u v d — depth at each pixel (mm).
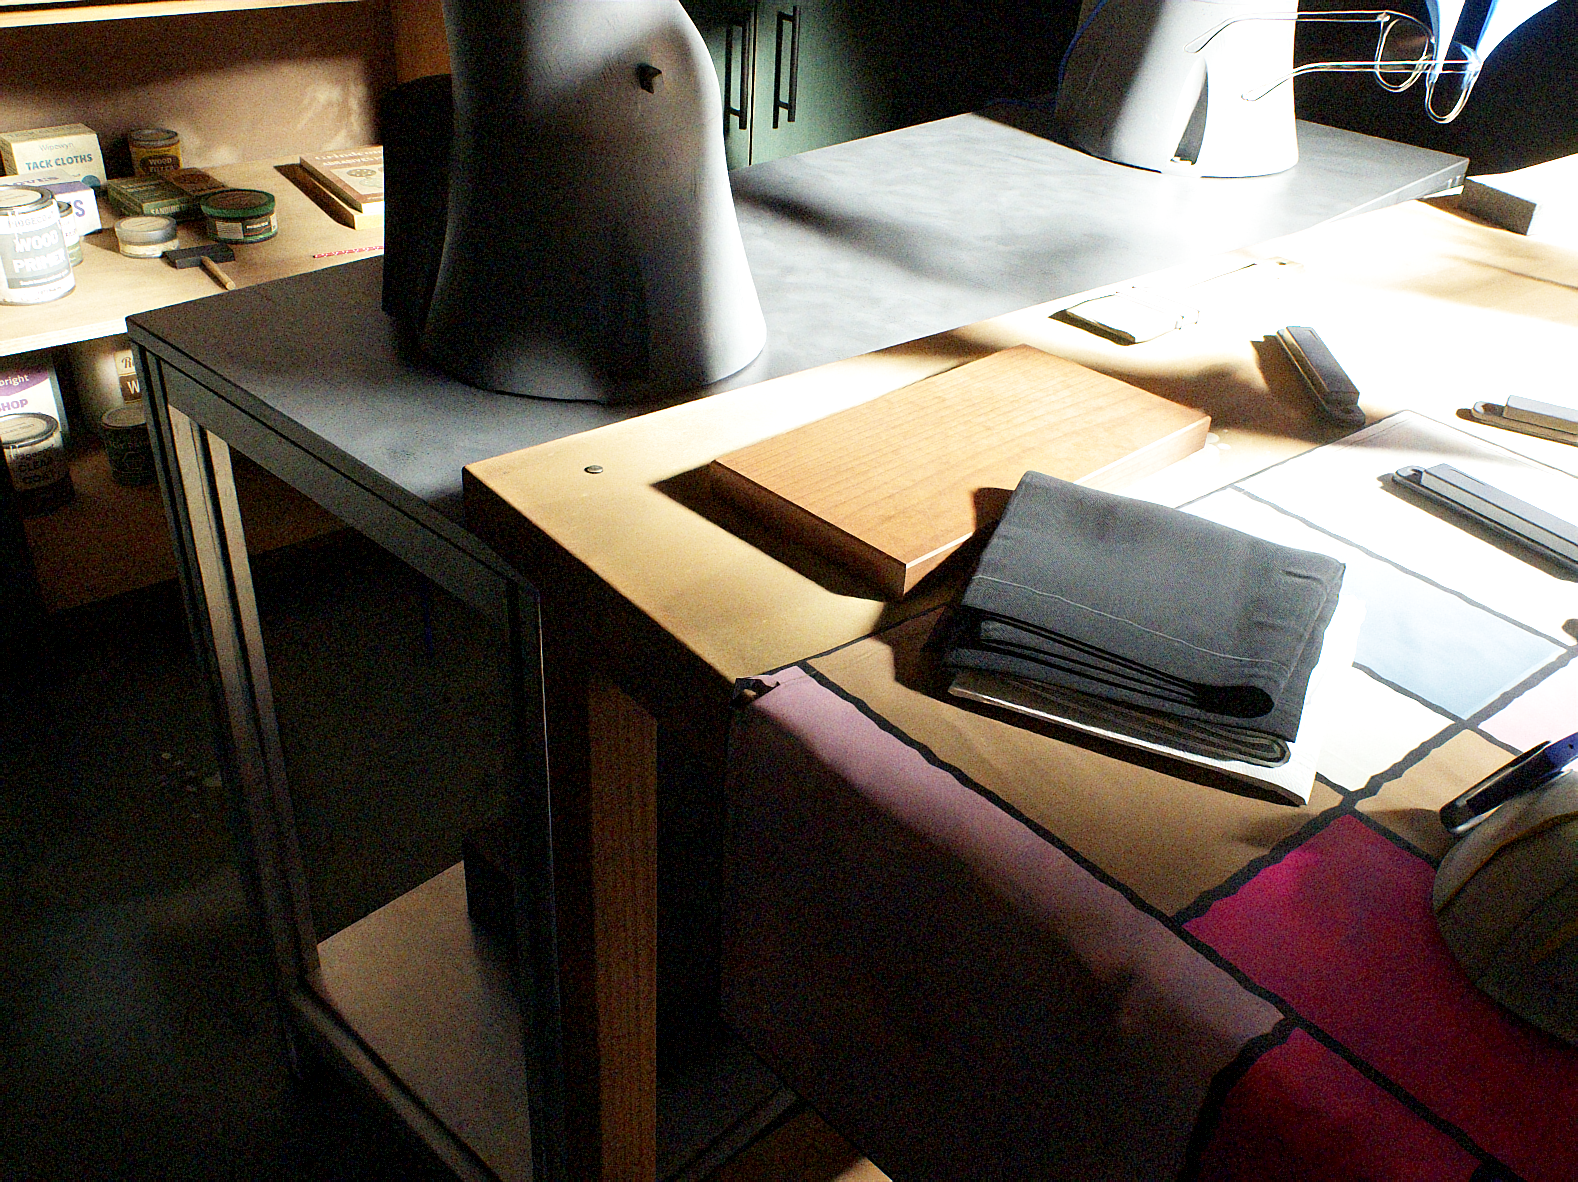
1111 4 1493
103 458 2216
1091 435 688
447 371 929
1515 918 411
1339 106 3623
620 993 832
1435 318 906
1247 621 539
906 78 3198
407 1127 1202
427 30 2290
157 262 1920
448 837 1694
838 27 2217
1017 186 1359
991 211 1288
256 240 2002
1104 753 507
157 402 992
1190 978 415
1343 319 896
